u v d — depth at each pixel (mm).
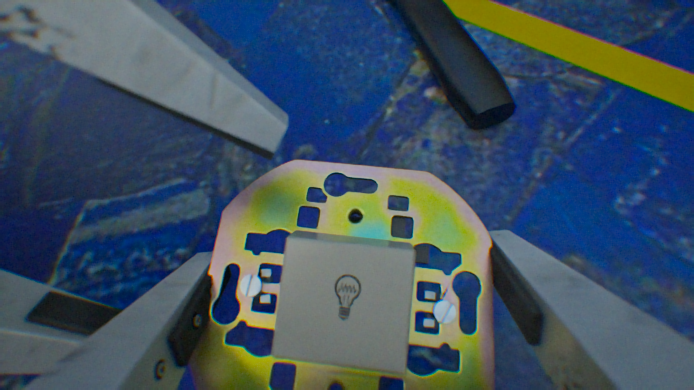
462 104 171
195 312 82
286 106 205
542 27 206
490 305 88
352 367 78
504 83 170
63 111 230
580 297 69
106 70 57
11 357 79
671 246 142
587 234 149
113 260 175
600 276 141
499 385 129
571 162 165
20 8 52
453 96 175
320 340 79
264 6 252
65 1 52
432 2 205
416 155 178
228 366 85
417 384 83
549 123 176
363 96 201
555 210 155
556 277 76
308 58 221
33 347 79
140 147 206
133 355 65
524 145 172
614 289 138
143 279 168
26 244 186
